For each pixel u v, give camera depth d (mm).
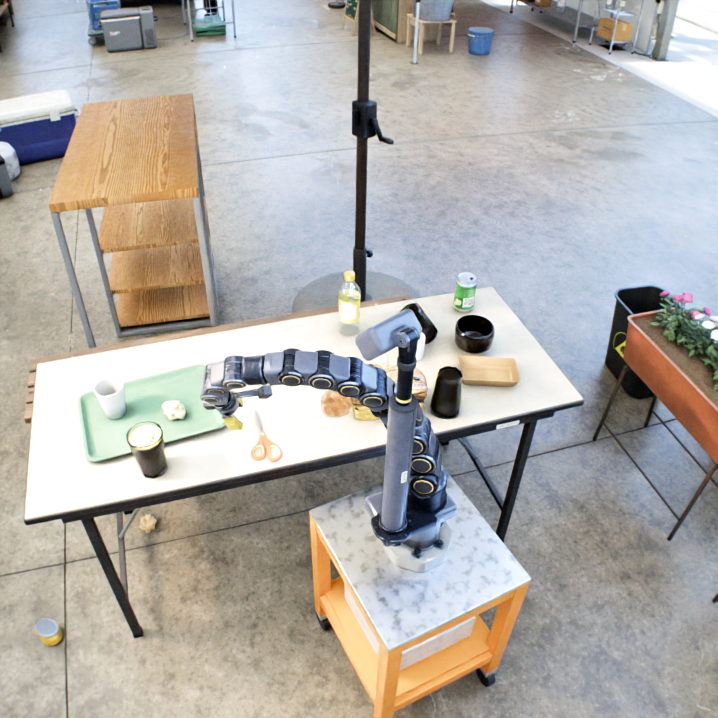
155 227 3026
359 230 2999
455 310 2167
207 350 1992
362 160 2781
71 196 2155
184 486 1594
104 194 2164
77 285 2333
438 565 1567
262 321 2578
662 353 2197
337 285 3373
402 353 1116
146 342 2470
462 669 1742
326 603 1892
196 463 1650
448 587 1526
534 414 1817
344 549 1604
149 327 3182
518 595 1572
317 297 3289
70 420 1756
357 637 1800
